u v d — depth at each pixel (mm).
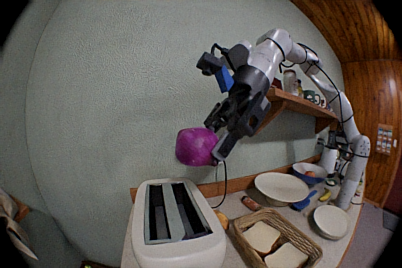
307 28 670
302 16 639
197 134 168
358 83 875
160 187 293
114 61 347
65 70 270
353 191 204
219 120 230
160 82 416
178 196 314
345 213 190
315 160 841
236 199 507
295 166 669
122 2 280
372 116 675
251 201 434
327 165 563
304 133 726
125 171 422
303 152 759
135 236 127
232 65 206
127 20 320
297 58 257
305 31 654
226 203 481
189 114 466
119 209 428
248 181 579
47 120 267
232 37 465
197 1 384
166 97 431
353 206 208
